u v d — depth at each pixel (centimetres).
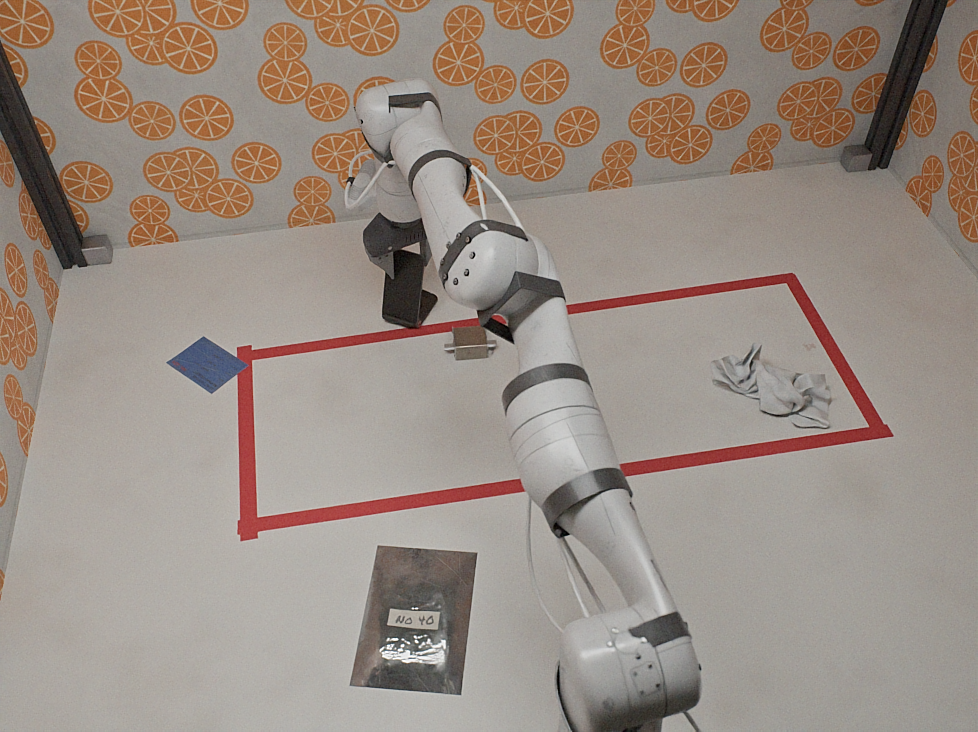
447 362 142.3
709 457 129.6
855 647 110.3
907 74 160.6
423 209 101.8
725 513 123.3
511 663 109.3
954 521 122.2
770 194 170.4
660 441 131.6
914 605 114.0
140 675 108.6
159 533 121.8
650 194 170.7
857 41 158.6
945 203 159.8
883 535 120.8
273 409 136.2
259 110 147.3
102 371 141.6
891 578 116.5
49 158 146.2
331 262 158.4
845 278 154.6
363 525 122.4
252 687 107.5
